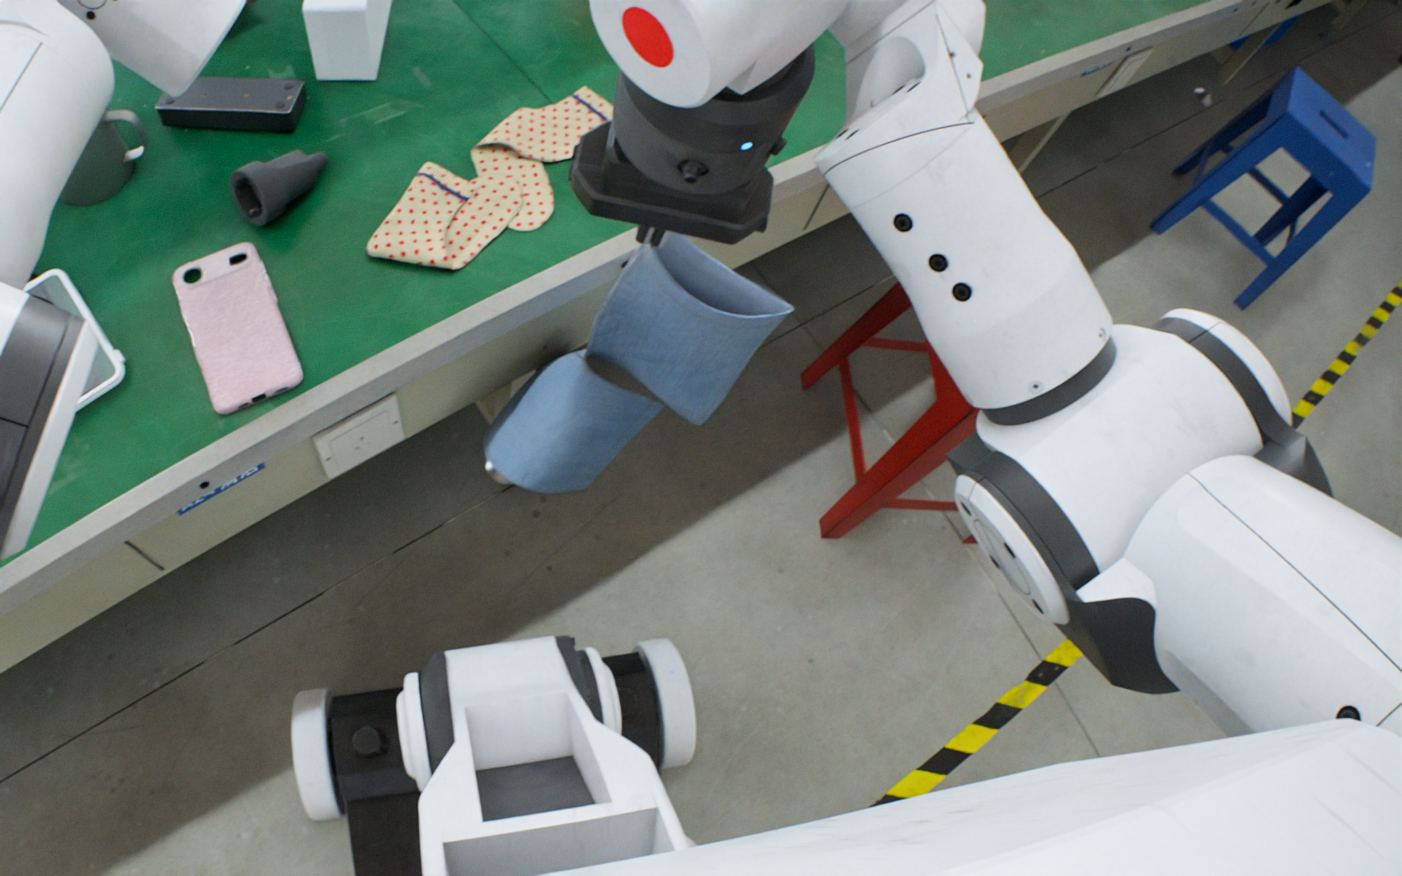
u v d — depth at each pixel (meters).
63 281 0.644
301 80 0.727
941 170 0.253
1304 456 0.214
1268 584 0.191
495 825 0.475
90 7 0.300
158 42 0.319
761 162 0.360
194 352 0.638
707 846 0.176
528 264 0.662
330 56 0.695
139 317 0.648
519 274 0.659
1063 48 0.778
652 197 0.425
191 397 0.626
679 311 0.569
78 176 0.646
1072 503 0.263
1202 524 0.224
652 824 0.484
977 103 0.746
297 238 0.670
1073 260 0.261
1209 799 0.073
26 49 0.245
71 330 0.204
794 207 0.805
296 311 0.648
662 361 0.669
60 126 0.258
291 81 0.697
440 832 0.473
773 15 0.243
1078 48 0.778
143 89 0.728
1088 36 0.790
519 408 0.768
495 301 0.649
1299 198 1.459
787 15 0.247
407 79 0.726
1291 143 1.223
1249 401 0.230
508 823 0.475
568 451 0.780
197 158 0.698
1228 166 1.371
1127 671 0.262
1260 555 0.199
